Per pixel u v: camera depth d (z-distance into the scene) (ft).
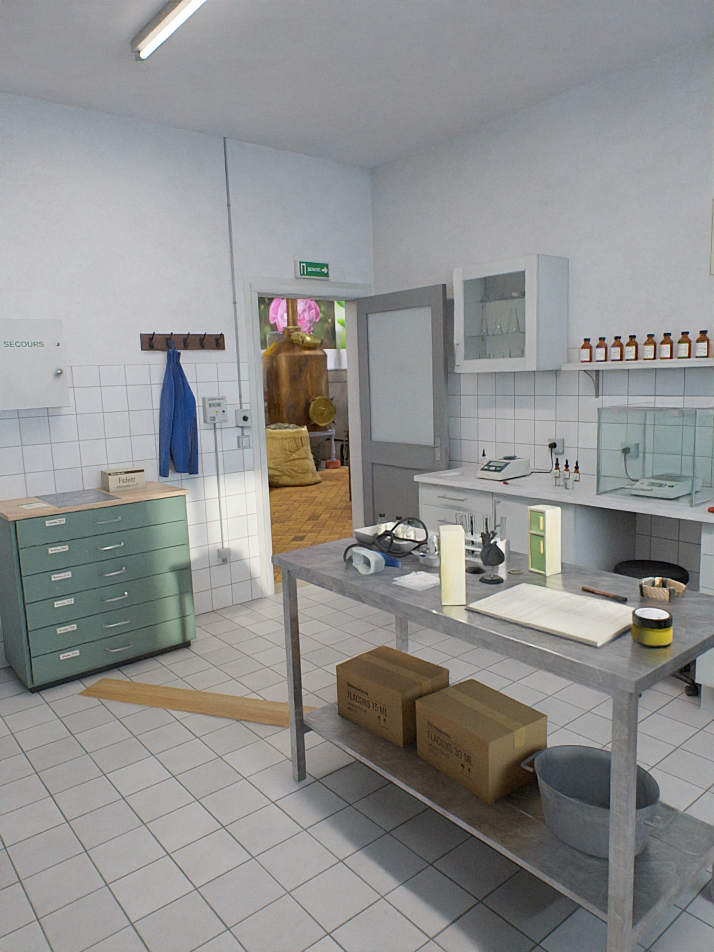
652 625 5.078
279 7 9.029
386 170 15.917
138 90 11.457
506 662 11.651
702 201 10.625
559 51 10.592
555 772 6.653
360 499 17.498
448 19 9.499
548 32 9.974
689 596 6.184
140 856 7.236
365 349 16.389
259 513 15.245
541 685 10.766
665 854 5.887
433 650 12.257
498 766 6.651
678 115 10.744
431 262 15.178
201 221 13.749
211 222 13.887
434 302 14.411
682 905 6.323
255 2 8.887
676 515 9.412
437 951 5.920
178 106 12.193
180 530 12.303
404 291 15.088
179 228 13.471
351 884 6.731
